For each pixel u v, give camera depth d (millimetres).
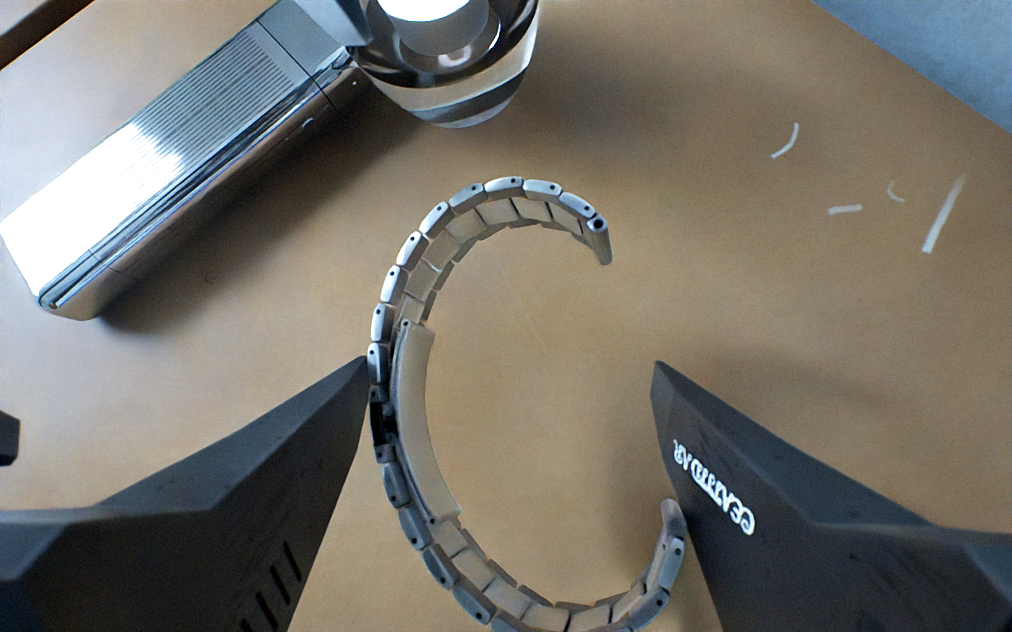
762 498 80
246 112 201
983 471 152
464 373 184
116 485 194
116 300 212
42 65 264
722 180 189
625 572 159
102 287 202
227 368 200
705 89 200
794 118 191
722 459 91
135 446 197
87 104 251
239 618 80
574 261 190
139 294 216
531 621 111
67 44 265
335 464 108
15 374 215
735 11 208
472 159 208
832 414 162
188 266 216
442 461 177
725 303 177
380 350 127
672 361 174
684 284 181
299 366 195
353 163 217
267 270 209
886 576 58
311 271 206
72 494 196
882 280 171
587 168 199
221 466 80
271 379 196
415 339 134
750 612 85
